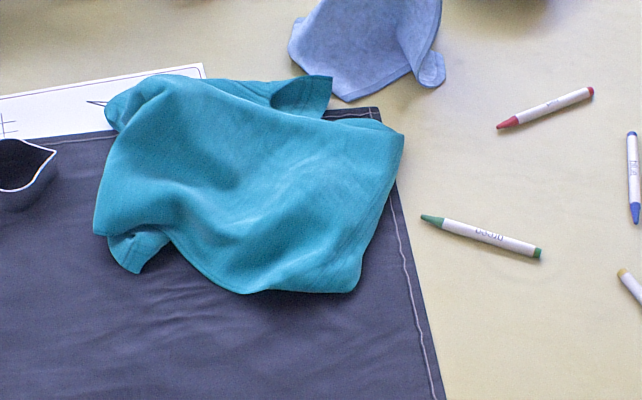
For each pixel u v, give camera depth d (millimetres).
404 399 900
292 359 919
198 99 1000
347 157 1019
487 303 955
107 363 913
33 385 900
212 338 929
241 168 1010
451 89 1093
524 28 1143
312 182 982
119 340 926
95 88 1086
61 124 1059
